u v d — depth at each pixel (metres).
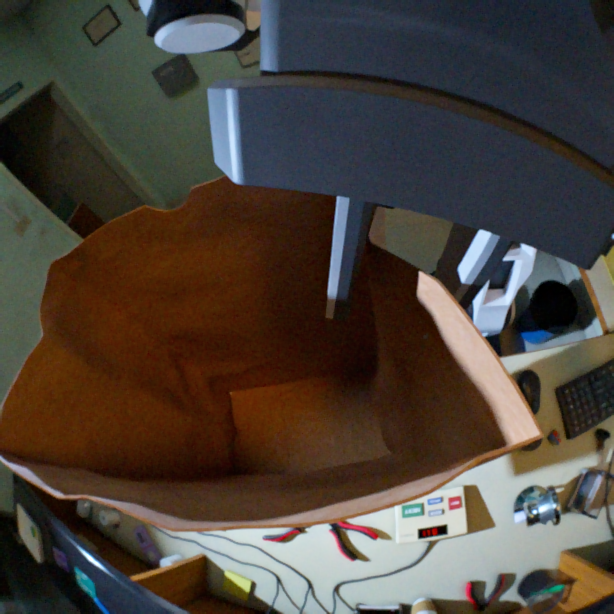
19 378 0.100
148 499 0.070
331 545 0.448
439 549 0.378
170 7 0.092
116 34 0.994
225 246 0.186
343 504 0.054
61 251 1.490
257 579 0.430
